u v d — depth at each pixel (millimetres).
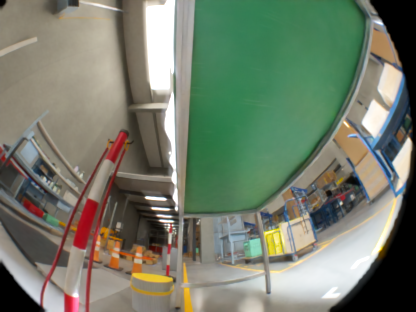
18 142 905
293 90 286
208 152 452
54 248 591
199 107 340
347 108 256
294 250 957
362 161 1127
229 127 380
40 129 1526
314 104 304
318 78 246
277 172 553
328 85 251
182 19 182
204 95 317
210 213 930
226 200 750
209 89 307
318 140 409
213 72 279
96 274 565
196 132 395
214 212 922
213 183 596
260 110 337
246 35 216
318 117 334
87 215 272
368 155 966
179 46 217
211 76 285
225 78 286
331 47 173
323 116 328
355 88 200
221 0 171
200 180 577
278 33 198
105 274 662
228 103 329
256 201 805
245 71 271
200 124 376
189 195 691
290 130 379
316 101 295
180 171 478
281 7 154
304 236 1107
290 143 421
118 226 4991
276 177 586
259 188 658
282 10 158
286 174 574
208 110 345
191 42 211
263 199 791
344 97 259
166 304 333
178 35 203
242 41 226
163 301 340
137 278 431
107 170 411
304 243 1021
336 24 119
